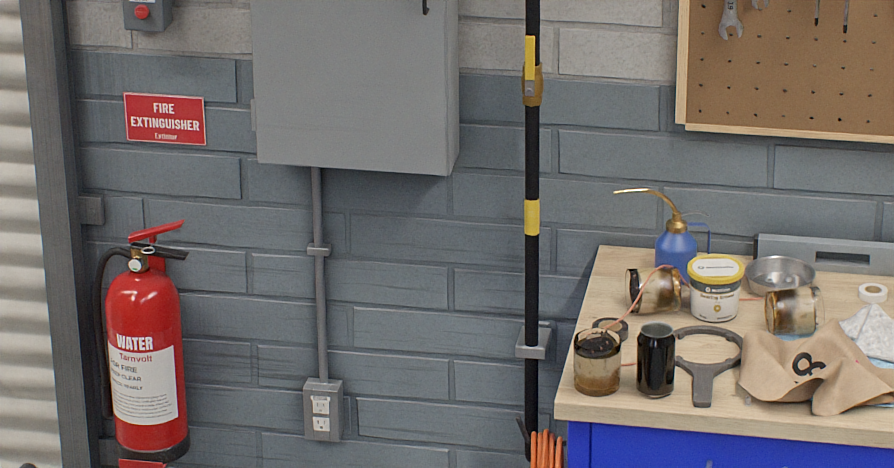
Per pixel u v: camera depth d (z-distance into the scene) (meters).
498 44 4.573
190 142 4.779
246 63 4.685
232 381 5.008
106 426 5.110
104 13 4.695
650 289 4.417
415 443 4.992
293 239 4.835
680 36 4.470
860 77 4.445
